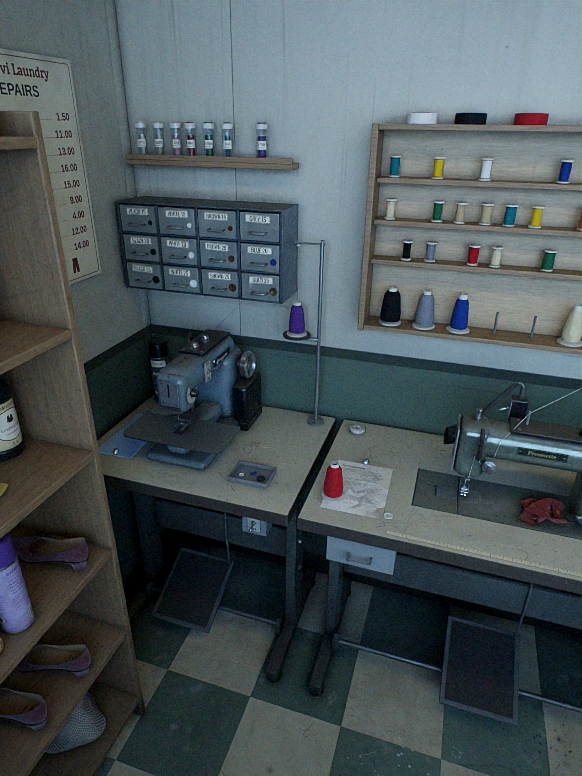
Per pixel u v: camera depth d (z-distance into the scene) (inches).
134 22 60.02
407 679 70.56
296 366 72.35
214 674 70.90
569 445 50.64
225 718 65.65
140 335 74.57
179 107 62.48
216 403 69.25
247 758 61.52
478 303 60.85
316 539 84.56
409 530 52.96
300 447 66.45
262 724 65.04
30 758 46.67
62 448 48.51
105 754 58.35
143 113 64.12
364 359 68.68
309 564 87.24
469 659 67.01
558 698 68.44
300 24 55.03
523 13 49.08
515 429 51.96
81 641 57.29
